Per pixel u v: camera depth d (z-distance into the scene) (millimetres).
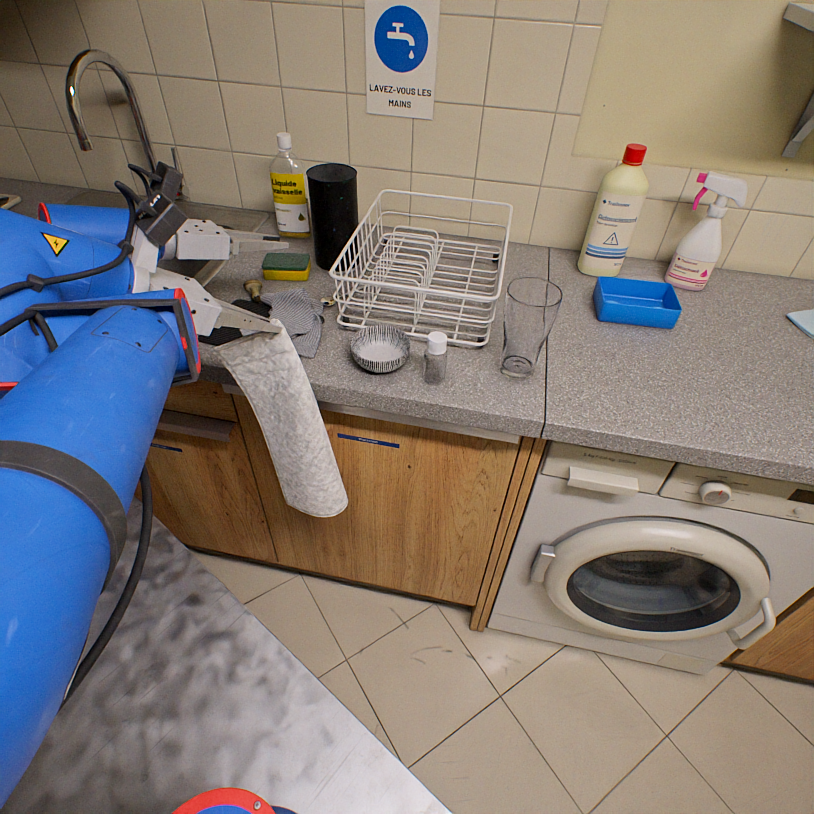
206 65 1144
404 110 1121
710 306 1093
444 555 1243
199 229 814
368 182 1247
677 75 990
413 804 584
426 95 1093
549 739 1301
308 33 1063
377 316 1025
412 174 1213
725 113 1015
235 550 1456
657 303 1089
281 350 745
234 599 747
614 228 1084
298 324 970
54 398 243
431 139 1152
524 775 1245
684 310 1078
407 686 1378
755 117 1010
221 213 1330
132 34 1133
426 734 1300
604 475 937
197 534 1437
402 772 605
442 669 1412
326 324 1000
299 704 652
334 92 1128
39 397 242
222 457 1155
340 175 1083
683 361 954
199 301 582
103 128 1293
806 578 1034
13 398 243
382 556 1308
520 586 1284
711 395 888
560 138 1098
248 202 1349
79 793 581
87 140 1044
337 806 580
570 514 1051
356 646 1448
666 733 1320
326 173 1078
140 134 1204
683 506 965
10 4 1143
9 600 145
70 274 457
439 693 1369
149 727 629
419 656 1434
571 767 1260
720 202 1021
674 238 1189
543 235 1247
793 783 1253
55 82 1240
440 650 1448
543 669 1421
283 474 934
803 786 1249
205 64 1143
